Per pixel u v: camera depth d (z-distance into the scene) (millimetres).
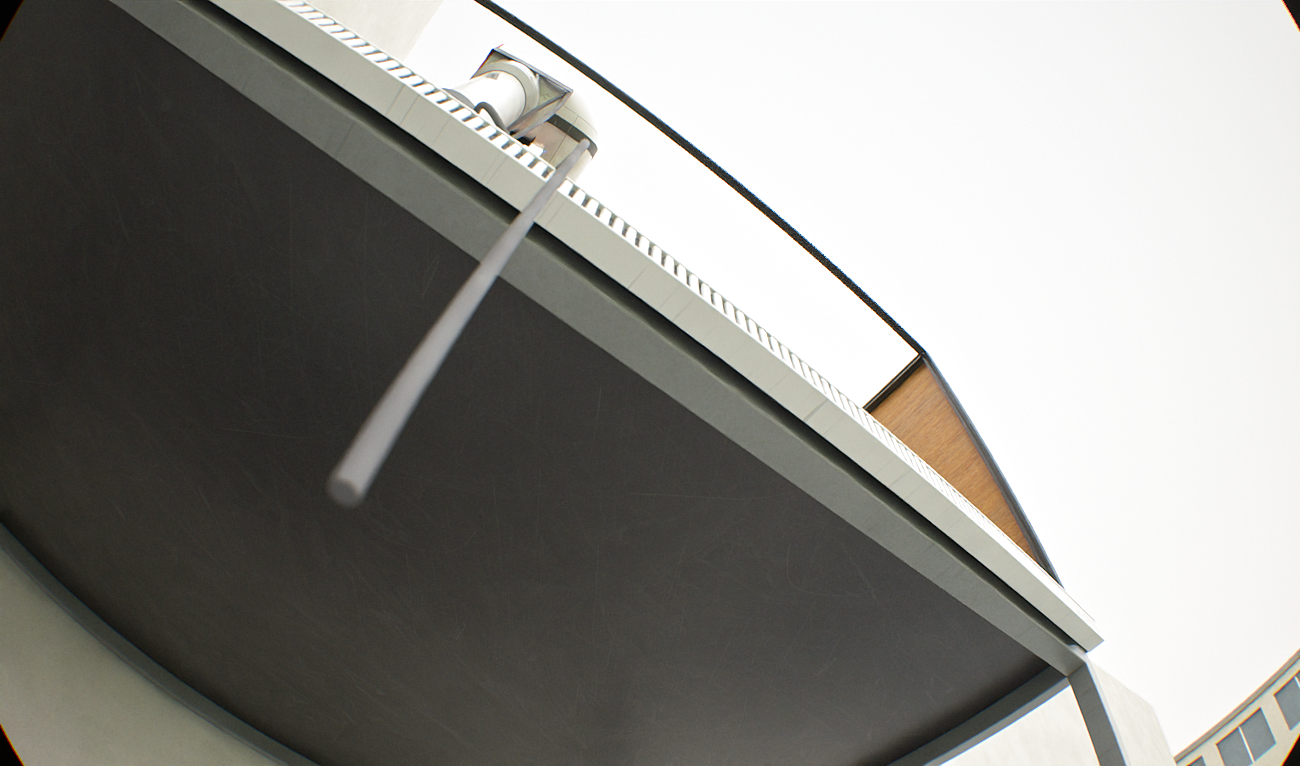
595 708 832
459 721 879
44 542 796
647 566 681
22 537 806
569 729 867
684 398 534
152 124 447
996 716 817
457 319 193
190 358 575
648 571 685
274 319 550
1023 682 812
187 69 424
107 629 891
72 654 854
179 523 707
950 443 1364
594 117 1006
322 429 611
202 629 836
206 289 535
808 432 578
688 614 719
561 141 983
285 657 839
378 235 509
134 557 764
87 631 921
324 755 1022
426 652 788
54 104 420
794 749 887
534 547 674
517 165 453
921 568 627
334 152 437
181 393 599
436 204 458
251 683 904
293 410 601
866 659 763
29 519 769
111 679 898
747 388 553
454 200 457
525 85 905
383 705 878
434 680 823
